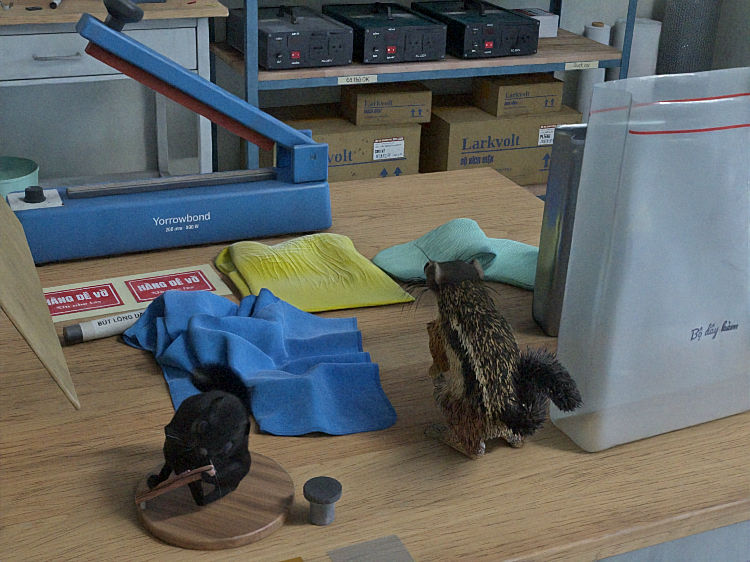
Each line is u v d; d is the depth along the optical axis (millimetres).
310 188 1114
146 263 1053
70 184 3207
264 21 3054
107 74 2594
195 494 668
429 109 3256
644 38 3645
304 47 2950
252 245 1047
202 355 836
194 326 849
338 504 706
